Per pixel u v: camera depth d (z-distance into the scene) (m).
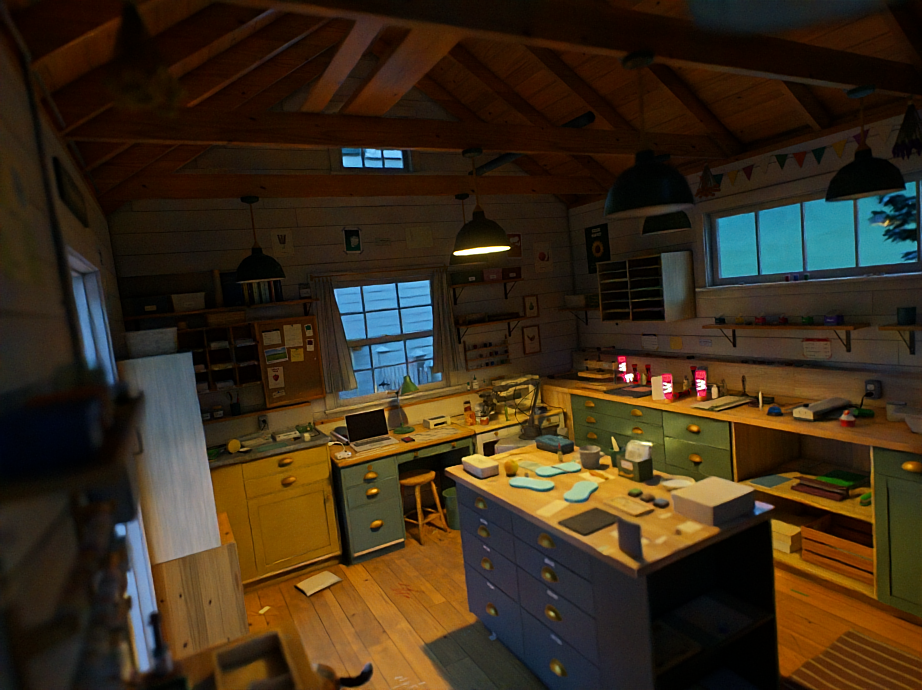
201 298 3.584
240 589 2.863
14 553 0.822
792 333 3.529
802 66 2.237
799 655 2.473
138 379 2.611
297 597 3.430
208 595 2.791
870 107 3.081
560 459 2.757
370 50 4.281
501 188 4.235
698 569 2.184
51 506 1.073
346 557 3.901
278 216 4.024
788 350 3.568
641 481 2.374
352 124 2.525
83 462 0.731
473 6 1.525
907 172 2.887
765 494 3.419
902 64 2.601
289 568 3.639
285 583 3.623
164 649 1.390
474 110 4.656
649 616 1.730
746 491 1.985
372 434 4.136
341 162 4.281
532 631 2.369
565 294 5.288
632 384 4.406
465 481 2.653
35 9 1.491
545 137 3.033
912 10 2.527
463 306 4.772
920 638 2.500
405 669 2.659
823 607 2.791
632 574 1.703
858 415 2.877
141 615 2.562
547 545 2.134
